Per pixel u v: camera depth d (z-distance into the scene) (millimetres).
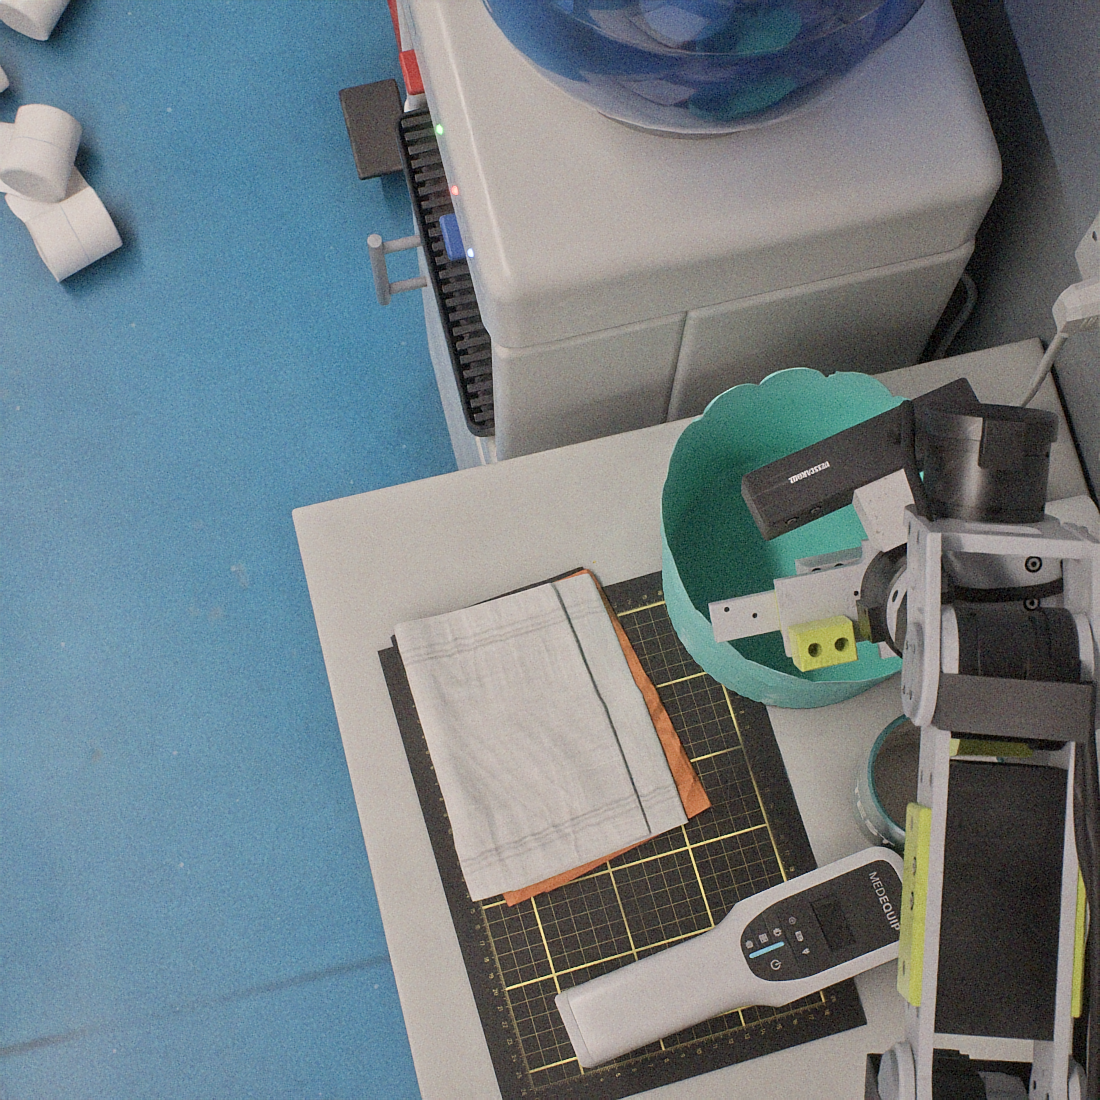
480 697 1372
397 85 2328
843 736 1382
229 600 2184
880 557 1137
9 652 2169
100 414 2233
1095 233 1216
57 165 2239
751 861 1359
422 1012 1338
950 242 1347
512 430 1493
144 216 2288
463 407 1578
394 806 1370
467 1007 1338
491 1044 1330
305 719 2153
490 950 1345
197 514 2206
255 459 2221
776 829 1364
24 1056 2070
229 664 2167
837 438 1116
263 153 2307
